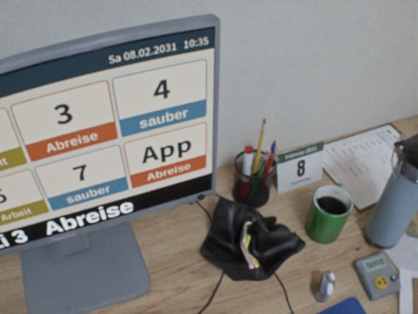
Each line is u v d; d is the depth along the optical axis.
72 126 0.445
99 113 0.449
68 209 0.534
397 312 0.582
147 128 0.494
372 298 0.595
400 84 0.913
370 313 0.588
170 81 0.459
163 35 0.413
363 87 0.867
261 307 0.611
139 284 0.630
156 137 0.510
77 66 0.396
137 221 0.751
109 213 0.574
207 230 0.735
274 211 0.769
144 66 0.430
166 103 0.479
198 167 0.583
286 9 0.647
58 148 0.457
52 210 0.522
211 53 0.454
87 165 0.494
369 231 0.683
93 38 0.391
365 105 0.916
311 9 0.664
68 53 0.382
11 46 0.513
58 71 0.390
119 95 0.443
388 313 0.583
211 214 0.765
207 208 0.777
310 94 0.818
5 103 0.385
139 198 0.577
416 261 0.657
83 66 0.399
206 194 0.637
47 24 0.515
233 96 0.745
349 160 0.876
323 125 0.908
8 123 0.403
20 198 0.483
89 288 0.621
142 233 0.729
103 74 0.416
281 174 0.783
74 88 0.412
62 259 0.663
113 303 0.606
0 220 0.493
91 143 0.473
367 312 0.590
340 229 0.674
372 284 0.607
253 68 0.715
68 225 0.556
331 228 0.662
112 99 0.443
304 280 0.648
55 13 0.508
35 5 0.487
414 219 0.686
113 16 0.548
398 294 0.610
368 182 0.821
